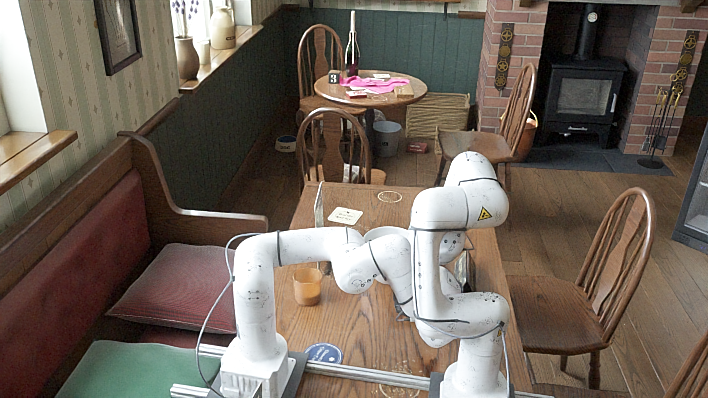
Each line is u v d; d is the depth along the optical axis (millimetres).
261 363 1231
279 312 1539
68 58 1774
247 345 1219
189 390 1275
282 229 3358
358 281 1174
